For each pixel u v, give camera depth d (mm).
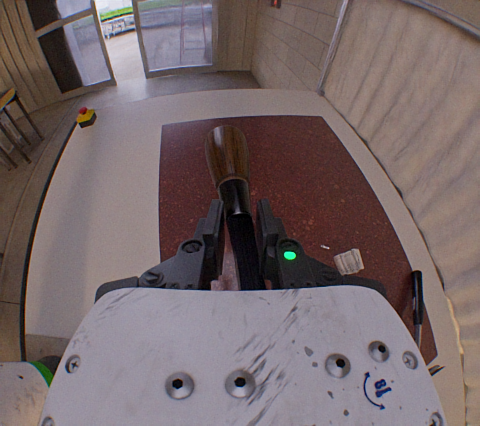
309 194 570
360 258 475
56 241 424
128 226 474
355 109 752
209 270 89
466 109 295
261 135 692
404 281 443
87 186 527
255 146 658
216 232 92
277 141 682
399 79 494
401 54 433
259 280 103
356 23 553
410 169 557
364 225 531
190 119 720
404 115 525
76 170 557
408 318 387
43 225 441
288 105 835
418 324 330
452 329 354
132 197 520
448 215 428
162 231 475
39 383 158
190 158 607
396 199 602
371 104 660
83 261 410
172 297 52
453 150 372
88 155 596
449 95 328
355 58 642
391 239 512
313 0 915
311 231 508
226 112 759
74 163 573
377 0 391
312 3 941
